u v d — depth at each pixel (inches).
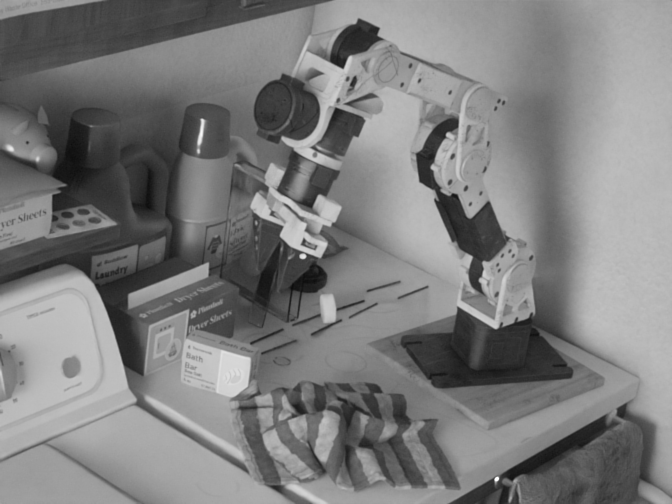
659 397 106.20
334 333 106.49
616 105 103.35
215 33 109.62
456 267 113.46
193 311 100.78
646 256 104.47
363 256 115.71
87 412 94.72
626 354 106.95
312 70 87.52
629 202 104.33
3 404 91.29
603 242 106.11
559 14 104.31
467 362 103.21
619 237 105.32
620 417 107.65
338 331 106.76
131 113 106.73
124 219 102.11
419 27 110.86
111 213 101.14
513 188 109.27
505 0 106.43
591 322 107.98
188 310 100.39
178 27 86.42
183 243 108.52
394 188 115.11
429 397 101.55
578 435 104.36
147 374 99.62
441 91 90.87
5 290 92.33
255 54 113.08
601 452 101.96
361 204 117.17
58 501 87.25
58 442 92.82
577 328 108.73
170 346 100.31
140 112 107.27
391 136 114.27
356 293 111.21
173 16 85.05
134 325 98.89
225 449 94.95
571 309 108.68
